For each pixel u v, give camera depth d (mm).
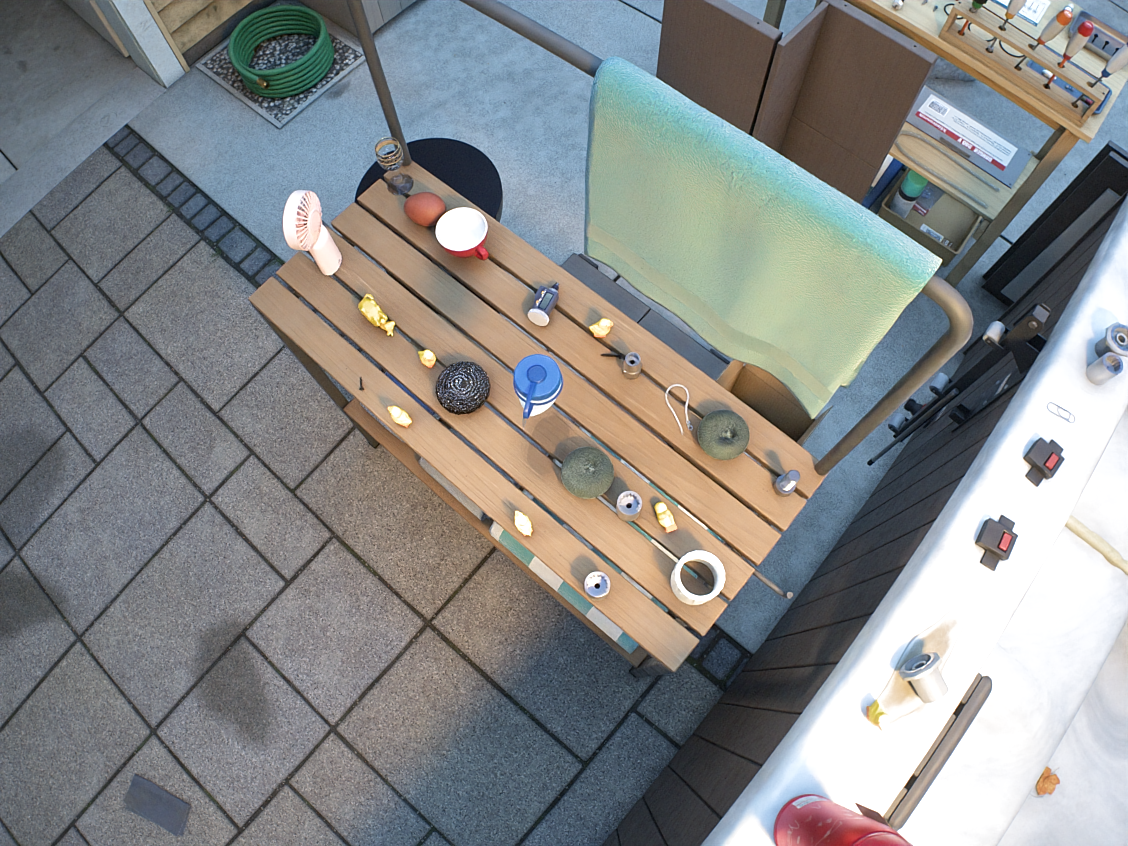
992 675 1265
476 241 1260
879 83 1576
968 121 1983
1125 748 1566
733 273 841
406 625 1823
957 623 920
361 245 1268
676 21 1603
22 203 2304
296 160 2327
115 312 2146
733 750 1220
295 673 1781
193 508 1929
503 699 1759
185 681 1771
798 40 1497
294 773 1699
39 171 2352
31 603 1836
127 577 1863
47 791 1663
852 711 887
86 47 2576
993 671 1267
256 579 1863
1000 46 1515
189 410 2028
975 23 1432
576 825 1657
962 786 1274
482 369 1165
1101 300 1085
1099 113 1439
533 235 2208
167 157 2352
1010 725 1272
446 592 1850
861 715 885
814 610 1483
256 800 1672
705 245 843
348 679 1777
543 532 1093
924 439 1717
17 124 2448
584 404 1161
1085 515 1406
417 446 1140
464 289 1234
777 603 1830
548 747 1719
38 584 1857
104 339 2114
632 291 2138
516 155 2314
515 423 1153
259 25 2419
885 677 900
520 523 1056
